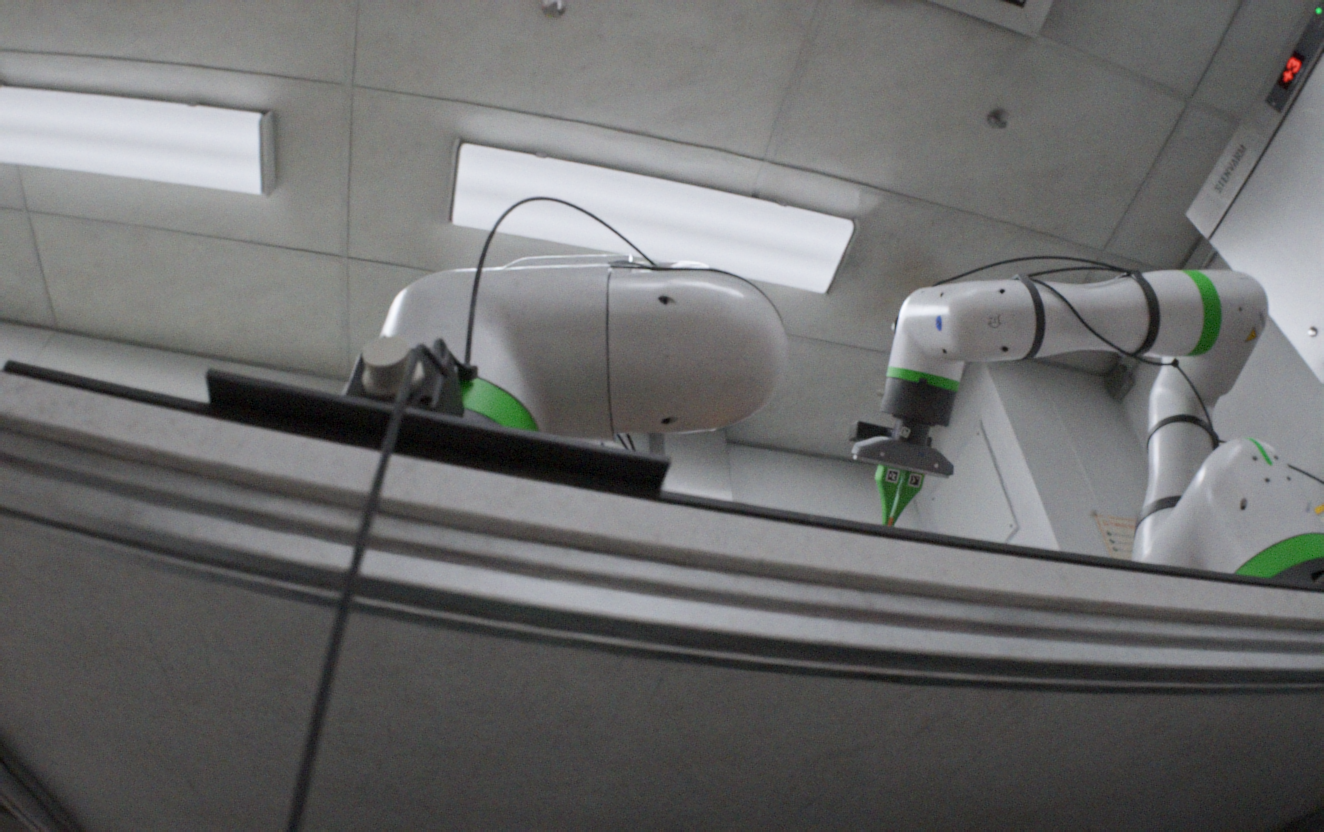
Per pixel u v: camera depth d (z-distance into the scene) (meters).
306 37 2.099
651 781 0.641
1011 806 0.737
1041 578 0.472
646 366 0.585
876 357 2.936
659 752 0.598
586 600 0.394
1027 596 0.461
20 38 1.995
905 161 2.403
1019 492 2.510
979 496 2.736
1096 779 0.705
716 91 2.256
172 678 0.538
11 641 0.519
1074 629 0.464
